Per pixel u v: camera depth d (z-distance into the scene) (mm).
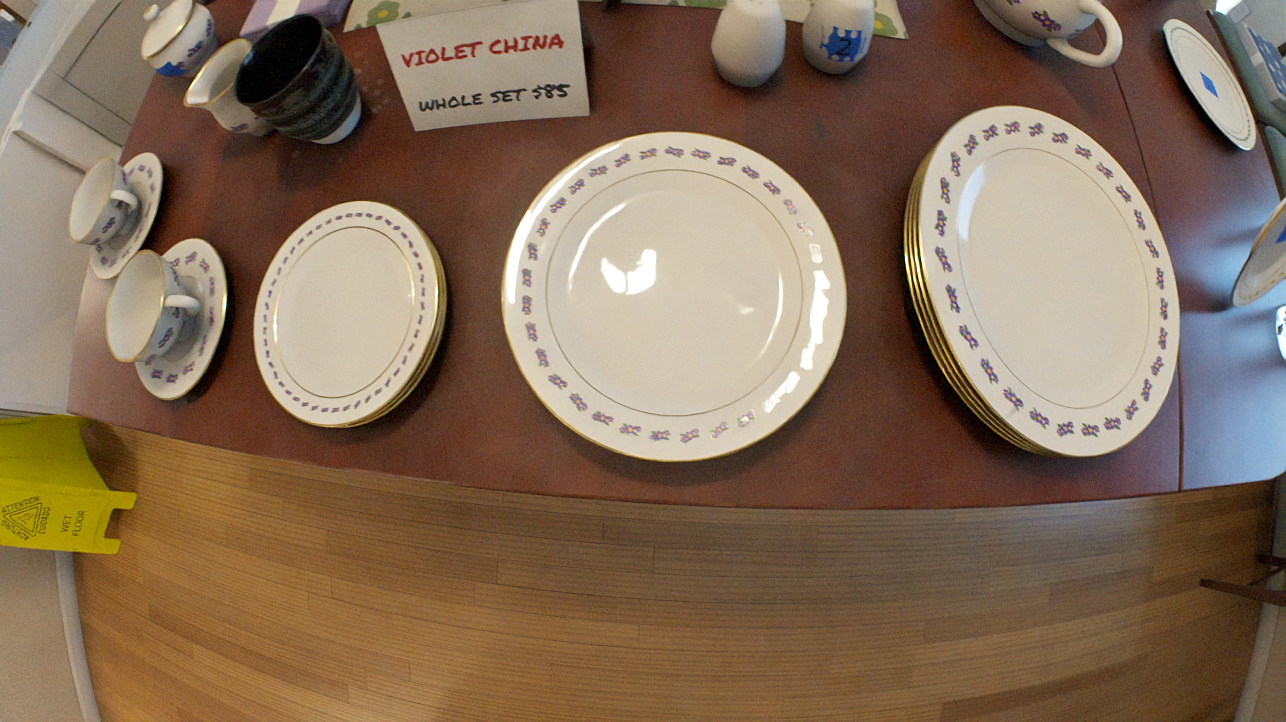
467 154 351
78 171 562
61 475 818
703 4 366
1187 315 334
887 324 333
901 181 346
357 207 316
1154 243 301
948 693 993
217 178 355
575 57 310
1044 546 1033
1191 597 994
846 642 1017
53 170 498
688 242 312
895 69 360
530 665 1015
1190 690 949
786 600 1031
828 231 300
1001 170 318
